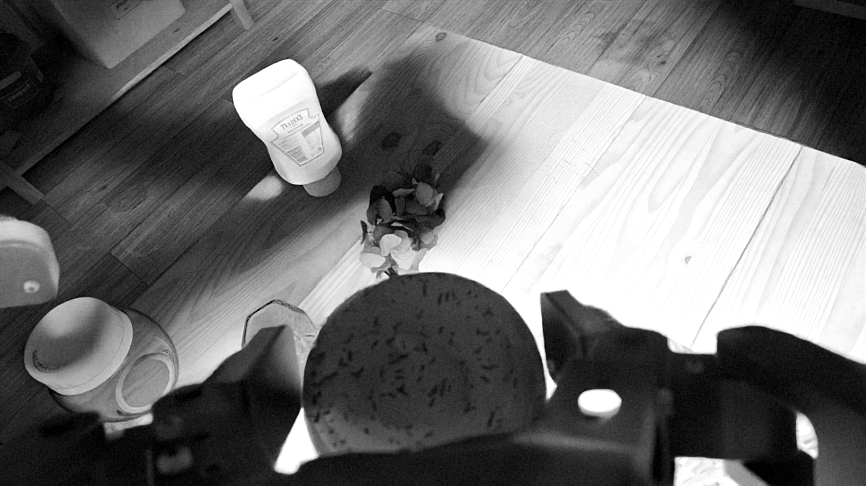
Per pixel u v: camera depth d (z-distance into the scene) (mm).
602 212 545
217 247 610
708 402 93
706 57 1657
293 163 571
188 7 2121
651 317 477
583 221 543
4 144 1832
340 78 1915
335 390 121
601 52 1751
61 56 2092
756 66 1602
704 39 1700
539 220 553
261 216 623
